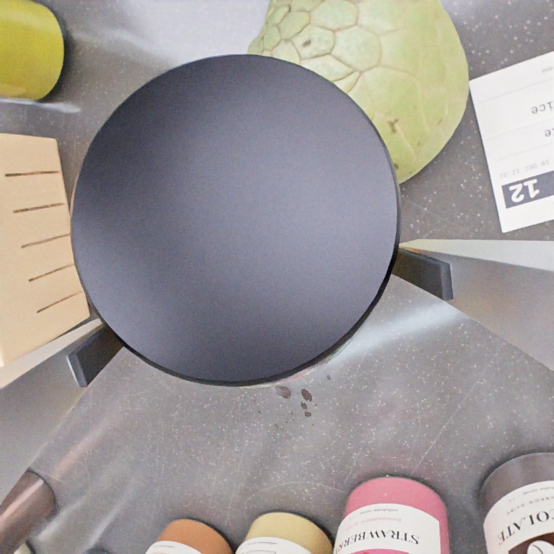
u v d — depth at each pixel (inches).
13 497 17.37
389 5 5.55
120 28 10.00
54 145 11.76
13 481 2.18
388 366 11.30
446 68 6.42
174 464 15.48
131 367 14.28
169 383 14.00
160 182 3.16
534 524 8.76
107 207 3.20
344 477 13.22
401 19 5.62
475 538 12.56
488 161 8.66
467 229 9.37
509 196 8.79
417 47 5.83
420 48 5.87
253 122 3.10
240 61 3.10
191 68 3.13
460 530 12.61
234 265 3.13
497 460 11.32
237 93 3.10
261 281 3.12
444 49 6.25
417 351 10.88
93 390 15.35
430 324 10.50
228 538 16.19
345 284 3.07
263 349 3.13
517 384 10.34
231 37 9.33
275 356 3.12
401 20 5.62
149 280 3.18
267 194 3.10
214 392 13.54
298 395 12.57
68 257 12.78
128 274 3.20
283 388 12.62
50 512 19.87
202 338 3.16
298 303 3.10
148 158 3.17
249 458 14.17
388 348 11.10
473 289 2.61
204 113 3.13
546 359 1.98
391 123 6.24
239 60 3.10
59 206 12.21
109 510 18.06
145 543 18.18
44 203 11.60
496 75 7.98
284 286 3.11
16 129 12.12
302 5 5.73
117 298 3.21
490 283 2.38
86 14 10.11
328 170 3.07
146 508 17.11
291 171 3.09
